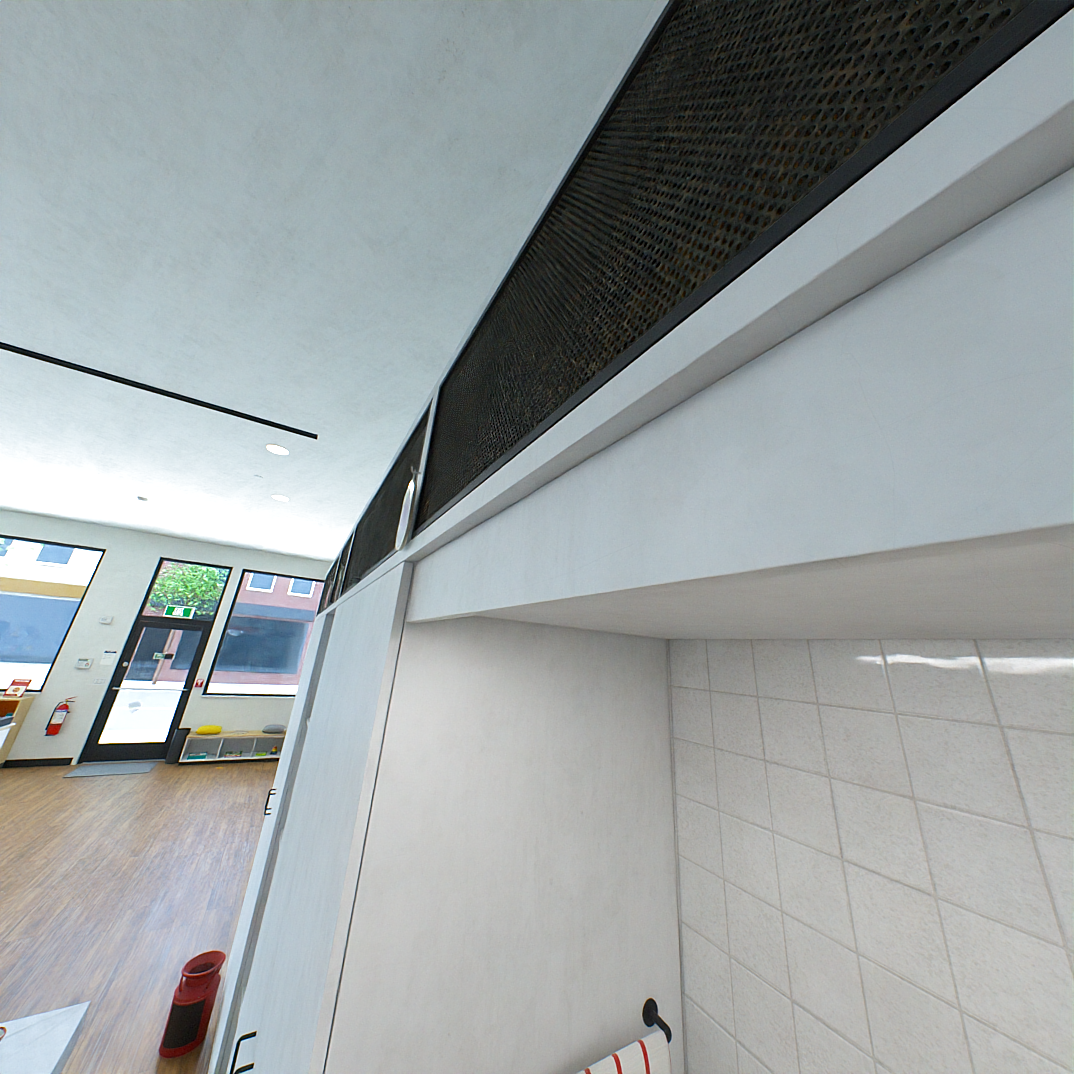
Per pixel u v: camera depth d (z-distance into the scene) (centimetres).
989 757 51.3
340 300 198.6
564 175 44.9
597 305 32.0
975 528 11.8
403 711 64.8
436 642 70.3
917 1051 50.8
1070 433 10.7
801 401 17.2
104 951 260.8
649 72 33.7
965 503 12.1
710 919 75.6
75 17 112.4
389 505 108.0
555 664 81.3
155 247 178.3
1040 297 11.7
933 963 51.4
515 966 63.4
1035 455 11.1
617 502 26.5
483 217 155.9
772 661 76.8
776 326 18.0
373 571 100.9
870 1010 55.1
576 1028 65.6
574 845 73.5
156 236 173.3
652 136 31.5
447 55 114.2
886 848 57.5
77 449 391.6
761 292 17.7
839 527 14.9
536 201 149.0
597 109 40.6
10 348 255.6
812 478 16.1
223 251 177.8
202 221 165.5
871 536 13.9
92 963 250.9
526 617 71.9
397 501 97.6
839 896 60.6
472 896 62.9
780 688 74.5
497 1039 59.7
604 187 37.1
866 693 63.5
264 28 111.8
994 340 12.4
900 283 15.0
